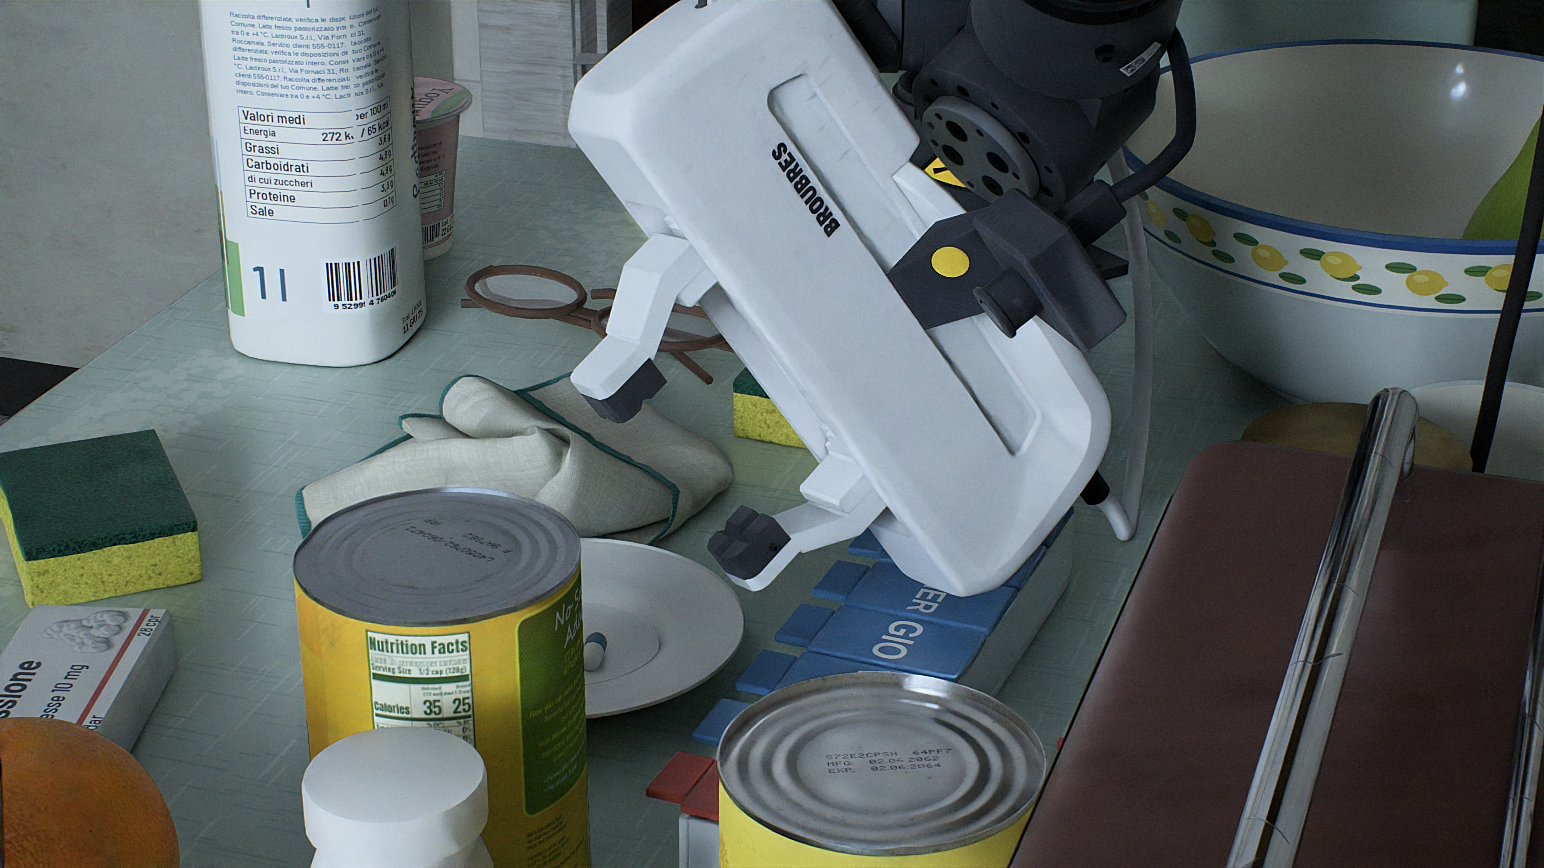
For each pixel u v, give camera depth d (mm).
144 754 802
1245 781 486
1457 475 602
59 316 2661
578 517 905
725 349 1063
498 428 958
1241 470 604
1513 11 2501
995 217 722
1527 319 933
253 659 854
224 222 1048
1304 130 1126
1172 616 542
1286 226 930
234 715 822
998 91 765
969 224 737
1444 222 1119
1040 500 801
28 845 649
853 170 748
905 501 777
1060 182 776
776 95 730
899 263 747
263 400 1035
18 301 2669
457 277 1151
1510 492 594
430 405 1031
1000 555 798
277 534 932
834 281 748
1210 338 1015
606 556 887
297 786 786
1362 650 530
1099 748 498
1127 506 852
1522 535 575
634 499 922
